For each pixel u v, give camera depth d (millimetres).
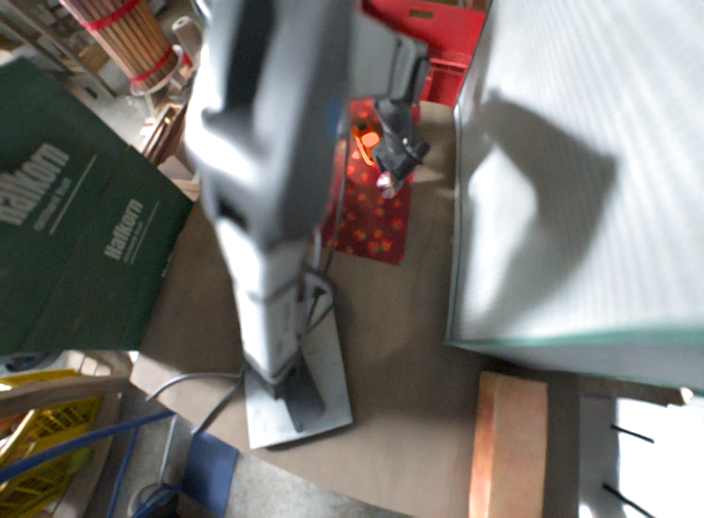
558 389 372
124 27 741
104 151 336
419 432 373
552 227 181
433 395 390
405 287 457
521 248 225
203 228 532
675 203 85
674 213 85
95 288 351
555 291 167
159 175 461
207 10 353
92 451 705
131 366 969
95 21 683
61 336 299
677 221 83
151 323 462
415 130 409
